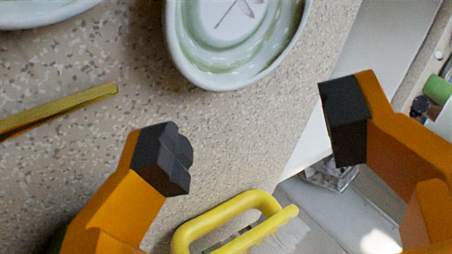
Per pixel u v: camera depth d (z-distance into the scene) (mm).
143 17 120
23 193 128
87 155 145
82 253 57
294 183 2128
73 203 157
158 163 70
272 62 165
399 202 2806
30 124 105
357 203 2097
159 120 166
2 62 89
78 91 120
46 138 122
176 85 158
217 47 148
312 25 207
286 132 290
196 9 125
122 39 120
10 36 86
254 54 164
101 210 65
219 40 147
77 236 61
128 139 80
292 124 288
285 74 223
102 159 154
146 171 72
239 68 160
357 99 58
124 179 70
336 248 1807
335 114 58
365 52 752
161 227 245
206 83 139
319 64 250
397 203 2826
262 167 305
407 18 635
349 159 65
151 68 140
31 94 105
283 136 291
